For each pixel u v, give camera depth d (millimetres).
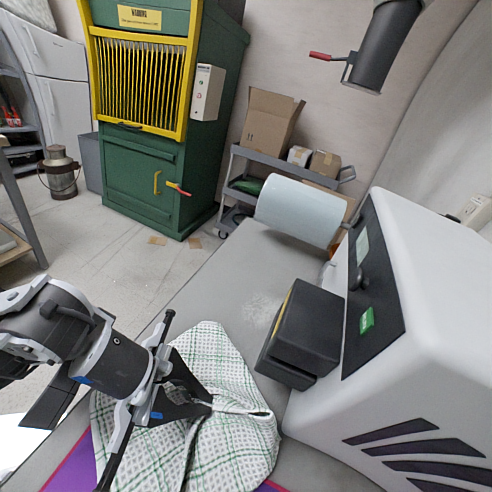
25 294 137
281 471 229
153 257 1726
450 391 112
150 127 1433
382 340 146
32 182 2198
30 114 2158
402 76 1291
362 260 267
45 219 1769
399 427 147
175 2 1011
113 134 1648
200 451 209
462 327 118
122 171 1808
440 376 109
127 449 213
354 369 164
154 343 231
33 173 2361
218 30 1152
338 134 1669
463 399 111
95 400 241
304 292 266
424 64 1221
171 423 247
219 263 517
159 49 1215
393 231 222
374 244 248
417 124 1100
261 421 208
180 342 331
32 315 137
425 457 156
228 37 1268
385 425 155
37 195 2024
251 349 364
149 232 1956
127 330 1209
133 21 1136
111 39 1209
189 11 1010
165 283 1552
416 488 187
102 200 2107
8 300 136
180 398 258
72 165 1959
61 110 2142
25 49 1734
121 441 157
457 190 593
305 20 1338
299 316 235
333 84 1492
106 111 1514
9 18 1644
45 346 133
